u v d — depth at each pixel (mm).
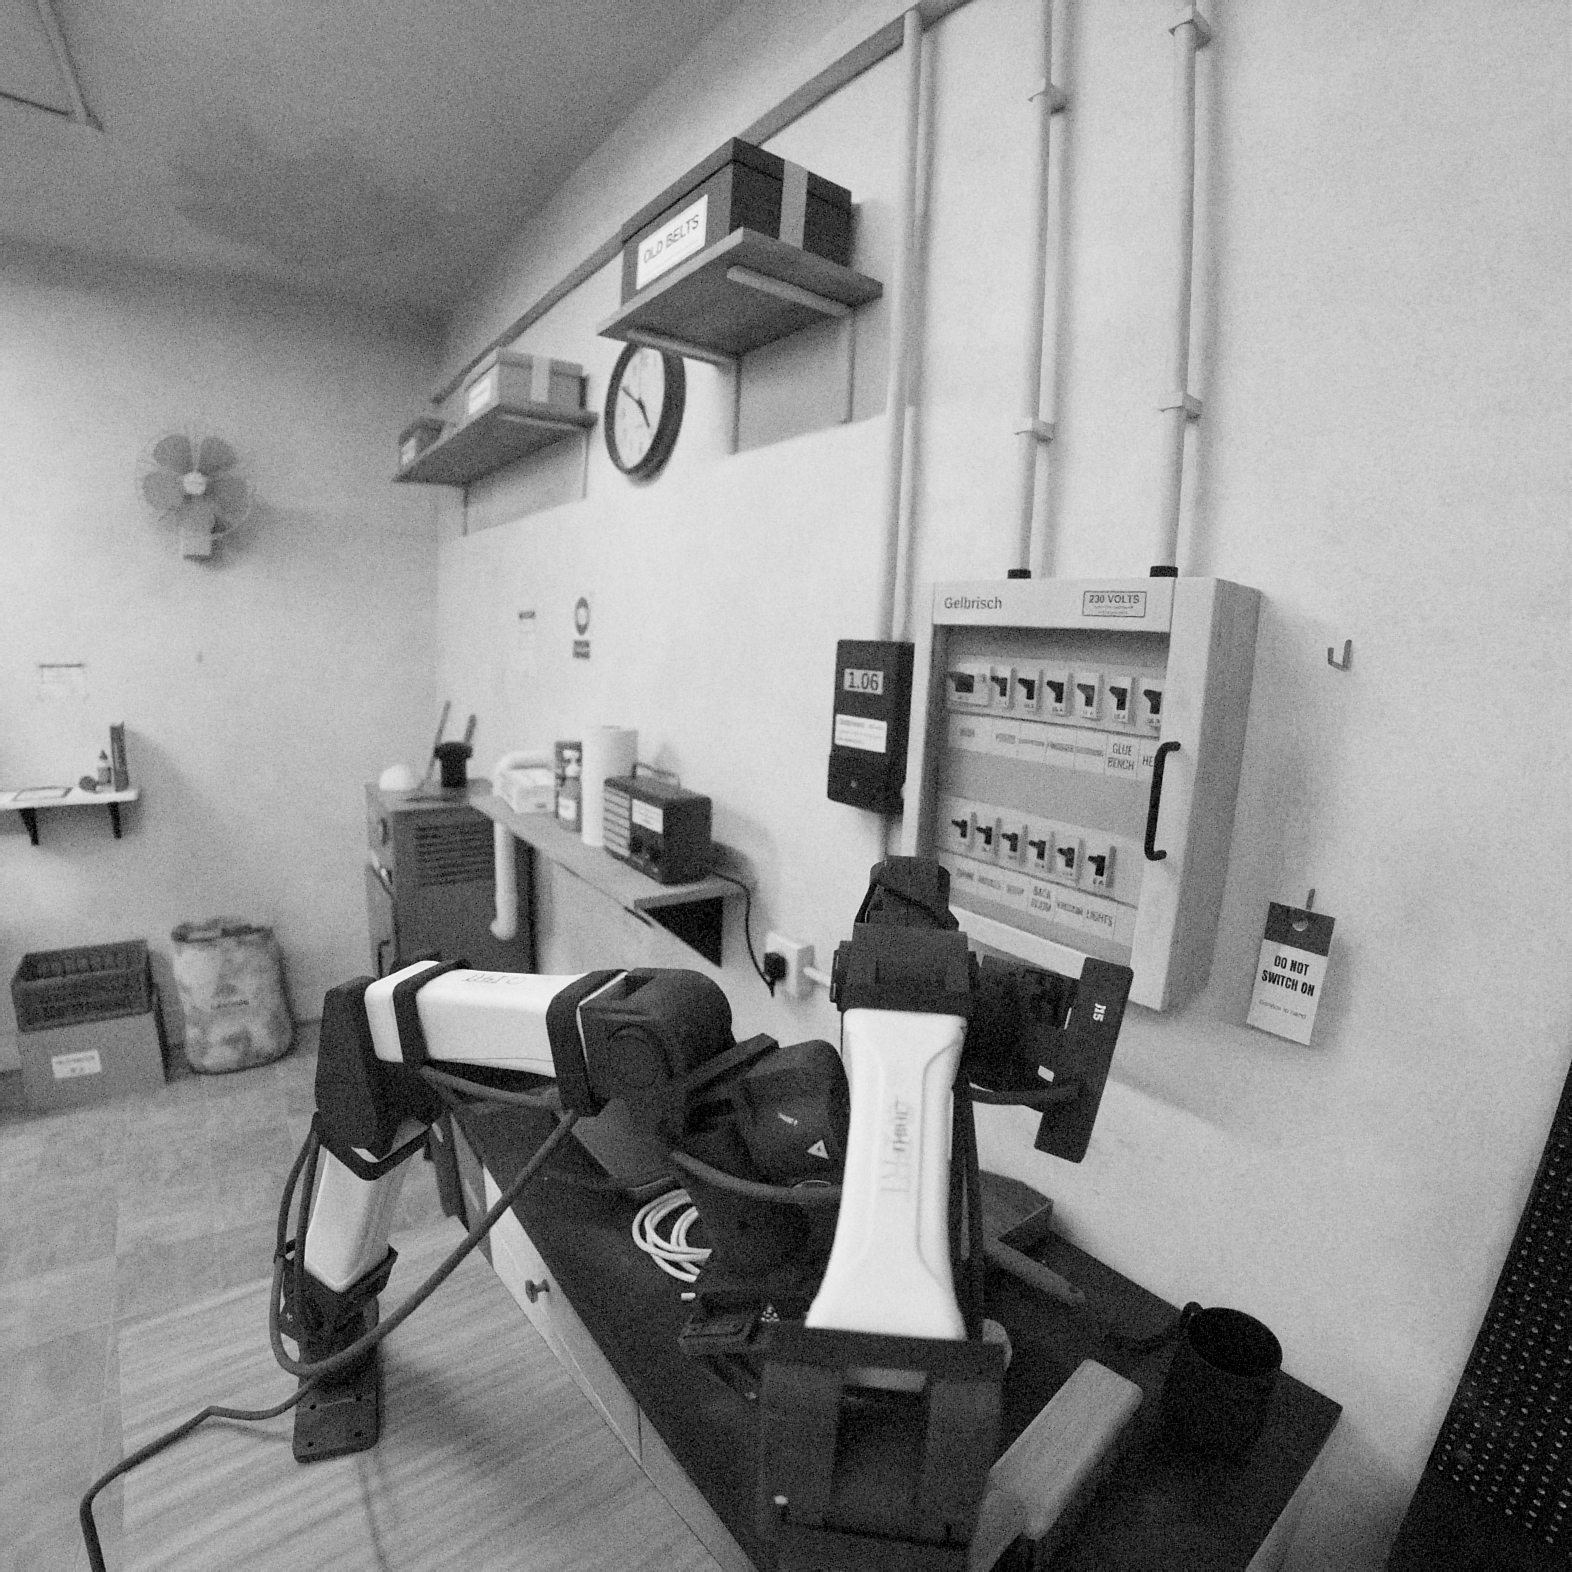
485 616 2575
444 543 2948
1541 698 555
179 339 2366
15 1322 1465
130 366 2294
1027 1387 715
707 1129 447
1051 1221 970
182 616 2541
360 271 2430
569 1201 963
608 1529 552
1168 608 704
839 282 1050
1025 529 897
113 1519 1133
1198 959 769
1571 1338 519
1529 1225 545
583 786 1599
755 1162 440
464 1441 616
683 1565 529
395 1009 510
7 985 2345
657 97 1547
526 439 2012
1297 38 627
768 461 1324
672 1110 433
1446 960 621
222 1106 2387
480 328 2526
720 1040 489
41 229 1974
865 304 1116
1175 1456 631
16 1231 1710
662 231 1118
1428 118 560
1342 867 689
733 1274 472
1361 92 595
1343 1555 676
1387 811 656
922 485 1061
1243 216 695
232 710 2693
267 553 2677
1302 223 654
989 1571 492
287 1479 554
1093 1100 475
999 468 961
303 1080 2604
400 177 1875
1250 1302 764
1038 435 889
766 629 1360
